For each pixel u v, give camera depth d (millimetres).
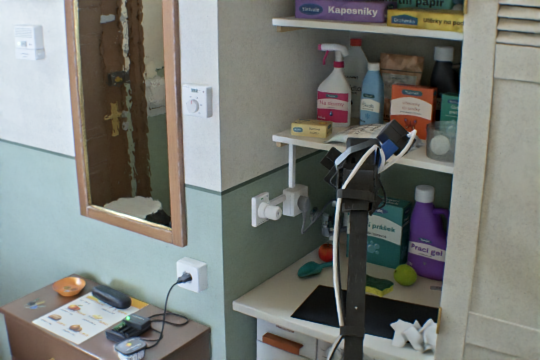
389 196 2365
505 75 1334
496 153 1395
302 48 2061
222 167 1845
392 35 2199
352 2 1820
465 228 1473
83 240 2282
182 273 1977
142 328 1959
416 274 2066
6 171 2454
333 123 2098
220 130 1808
